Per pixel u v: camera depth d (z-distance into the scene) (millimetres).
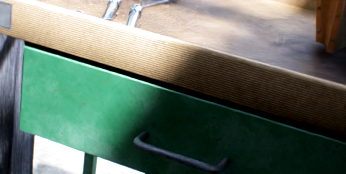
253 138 920
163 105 961
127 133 1000
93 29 979
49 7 1001
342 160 878
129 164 1014
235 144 934
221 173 956
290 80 881
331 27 1112
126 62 973
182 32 1121
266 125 907
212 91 931
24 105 1062
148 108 973
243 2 1334
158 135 979
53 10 998
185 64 936
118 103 991
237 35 1144
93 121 1018
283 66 1037
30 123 1068
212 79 926
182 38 1094
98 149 1029
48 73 1026
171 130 968
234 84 915
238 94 917
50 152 2354
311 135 885
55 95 1032
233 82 915
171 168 987
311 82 871
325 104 872
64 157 2336
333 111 870
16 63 1813
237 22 1210
